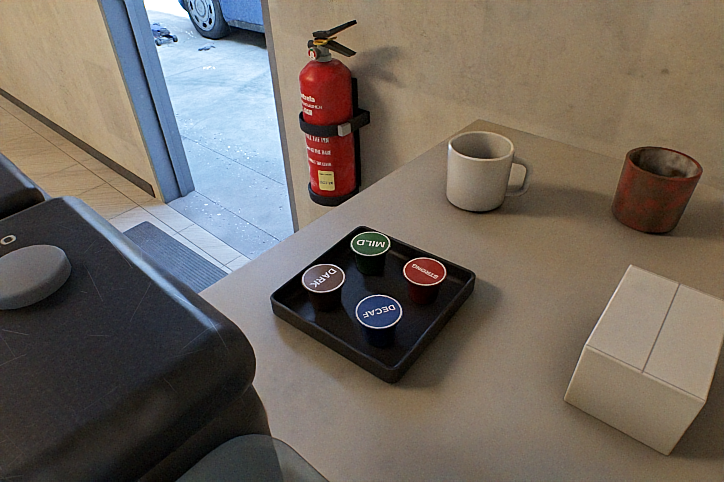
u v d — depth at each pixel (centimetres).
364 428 32.4
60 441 8.2
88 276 11.6
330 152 102.8
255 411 11.6
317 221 52.0
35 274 11.1
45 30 217.4
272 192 221.8
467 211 52.6
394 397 34.2
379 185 57.6
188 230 200.0
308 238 49.6
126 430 8.6
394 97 97.2
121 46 176.2
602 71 68.5
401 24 87.6
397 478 29.6
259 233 196.6
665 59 62.4
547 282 43.2
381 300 37.6
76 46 200.4
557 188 55.8
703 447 30.2
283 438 32.0
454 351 37.4
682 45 60.3
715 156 63.8
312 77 94.0
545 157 61.8
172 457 10.1
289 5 104.4
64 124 268.9
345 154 104.5
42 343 9.9
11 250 12.6
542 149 63.6
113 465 8.4
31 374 9.3
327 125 99.1
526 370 35.7
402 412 33.3
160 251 188.6
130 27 176.0
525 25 72.7
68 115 255.3
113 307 10.7
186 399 9.3
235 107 306.7
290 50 111.3
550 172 58.7
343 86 95.7
